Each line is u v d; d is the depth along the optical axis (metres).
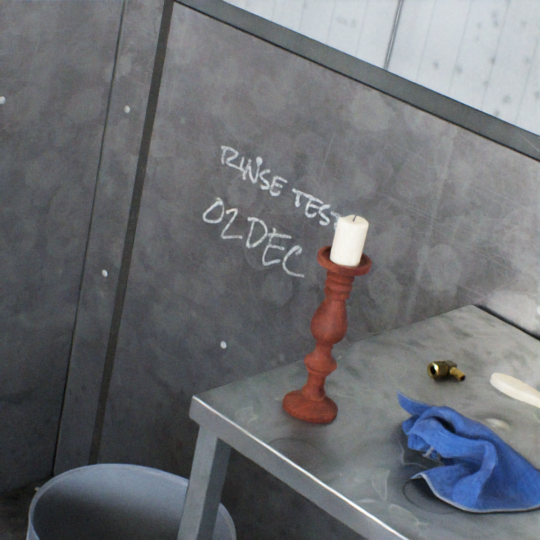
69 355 3.198
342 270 1.832
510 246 2.329
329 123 2.549
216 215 2.785
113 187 2.981
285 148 2.631
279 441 1.858
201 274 2.843
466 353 2.209
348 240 1.832
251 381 1.993
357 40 2.473
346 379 2.053
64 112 2.862
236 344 2.808
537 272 2.302
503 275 2.348
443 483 1.817
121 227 2.985
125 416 3.082
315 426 1.912
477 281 2.386
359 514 1.752
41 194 2.908
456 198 2.387
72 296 3.100
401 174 2.457
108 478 2.478
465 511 1.788
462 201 2.380
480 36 2.300
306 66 2.563
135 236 2.960
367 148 2.499
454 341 2.241
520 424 2.029
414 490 1.811
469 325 2.307
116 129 2.943
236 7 2.653
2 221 2.861
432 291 2.455
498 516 1.793
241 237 2.746
